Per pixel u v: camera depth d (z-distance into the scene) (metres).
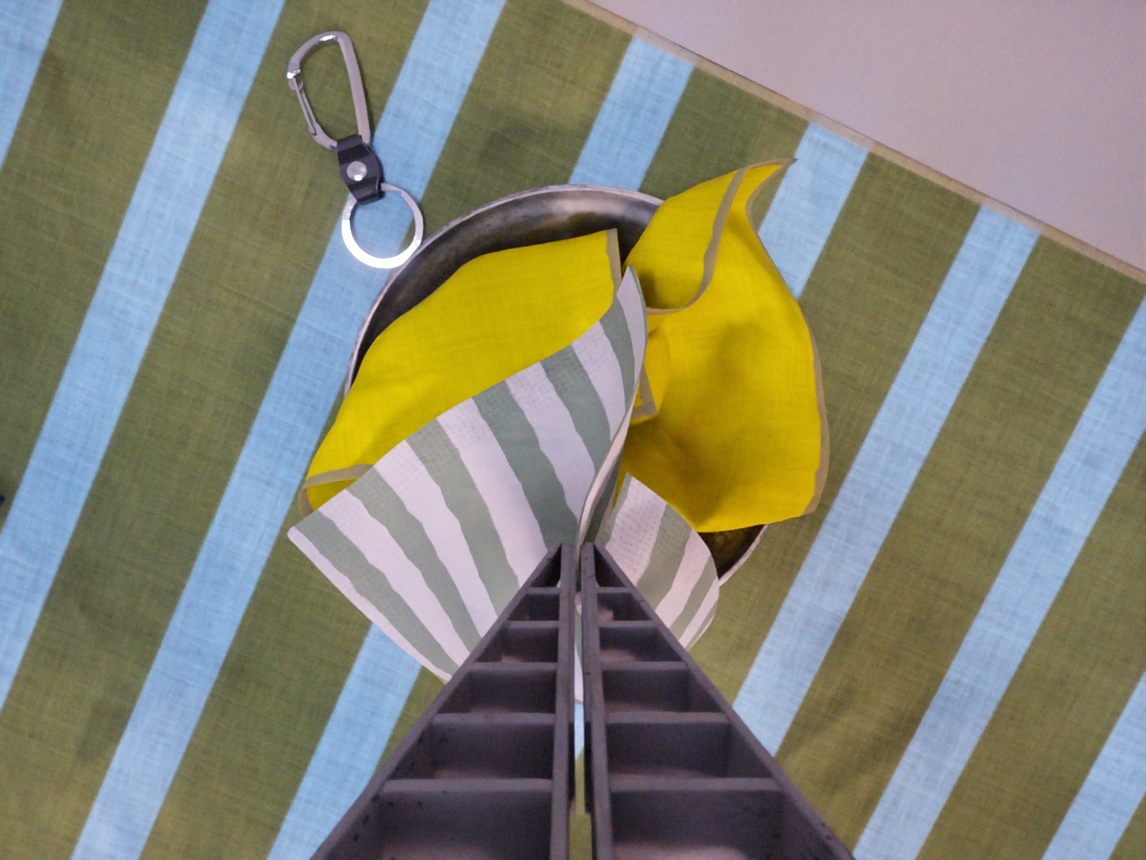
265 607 0.329
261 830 0.340
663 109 0.309
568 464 0.271
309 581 0.328
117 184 0.310
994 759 0.340
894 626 0.333
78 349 0.317
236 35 0.305
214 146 0.309
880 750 0.339
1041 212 0.307
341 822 0.100
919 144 0.297
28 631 0.329
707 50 0.300
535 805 0.107
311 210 0.312
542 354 0.283
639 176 0.312
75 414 0.320
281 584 0.328
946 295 0.318
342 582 0.293
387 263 0.312
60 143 0.308
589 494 0.202
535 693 0.138
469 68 0.307
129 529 0.325
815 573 0.330
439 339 0.283
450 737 0.122
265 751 0.336
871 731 0.338
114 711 0.333
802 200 0.314
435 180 0.311
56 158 0.309
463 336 0.282
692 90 0.309
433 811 0.107
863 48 0.249
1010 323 0.320
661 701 0.139
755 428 0.286
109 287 0.314
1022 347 0.321
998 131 0.262
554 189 0.281
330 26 0.305
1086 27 0.194
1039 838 0.344
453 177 0.311
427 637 0.298
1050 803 0.342
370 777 0.338
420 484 0.275
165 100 0.307
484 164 0.311
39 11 0.303
